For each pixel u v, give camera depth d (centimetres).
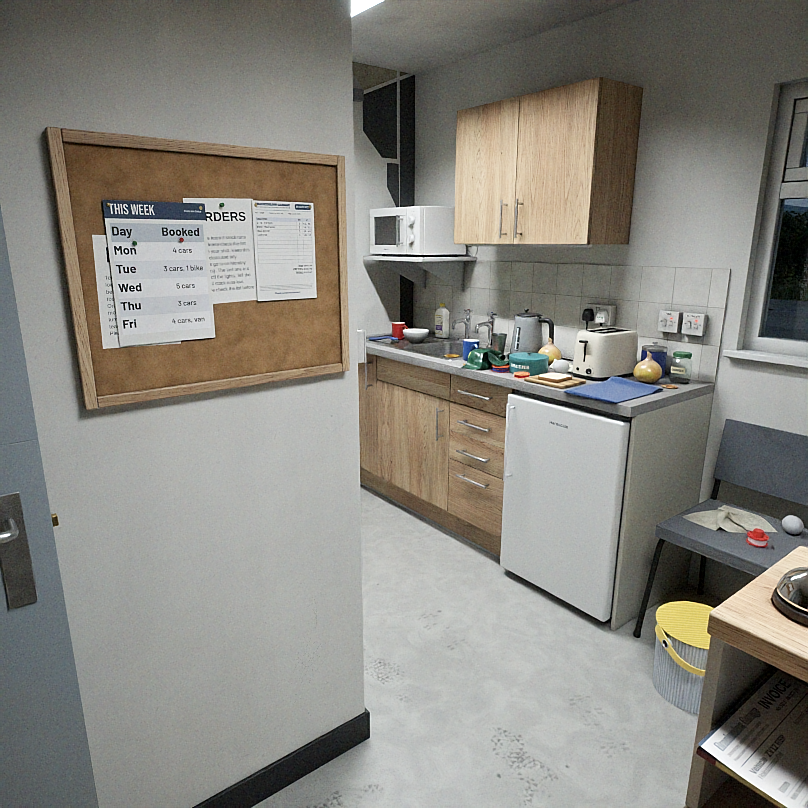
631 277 266.8
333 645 170.5
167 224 118.7
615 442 217.7
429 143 354.7
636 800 165.1
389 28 278.2
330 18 132.6
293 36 128.4
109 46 108.6
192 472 134.5
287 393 145.1
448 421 294.5
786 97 215.4
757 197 223.3
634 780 171.2
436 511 324.1
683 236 246.9
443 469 303.4
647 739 185.3
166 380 125.2
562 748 182.0
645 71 248.4
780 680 80.2
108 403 118.5
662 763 176.8
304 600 161.0
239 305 131.5
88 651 128.5
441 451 302.4
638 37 248.4
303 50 130.4
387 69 343.1
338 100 137.7
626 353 252.7
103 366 117.3
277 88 128.6
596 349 246.3
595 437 224.1
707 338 245.0
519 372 257.5
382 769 174.8
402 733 187.5
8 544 99.3
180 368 126.5
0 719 104.5
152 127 115.5
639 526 231.7
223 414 136.2
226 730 154.2
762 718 74.0
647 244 259.6
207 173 121.8
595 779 171.5
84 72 107.1
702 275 242.6
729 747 69.7
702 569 255.4
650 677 211.7
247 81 124.5
